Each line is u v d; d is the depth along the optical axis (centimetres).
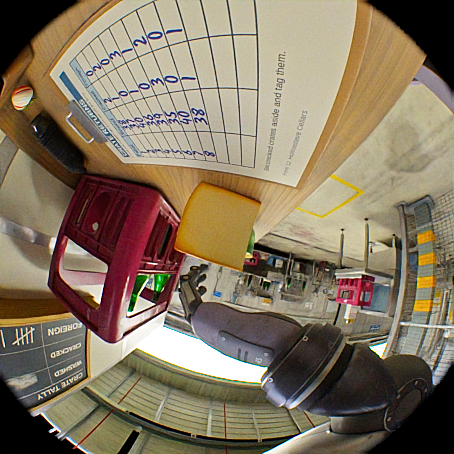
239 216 23.0
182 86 8.5
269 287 420.1
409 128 28.1
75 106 9.1
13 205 12.2
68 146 17.1
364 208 117.1
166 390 288.0
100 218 34.7
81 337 37.2
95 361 44.2
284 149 12.4
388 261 123.6
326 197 131.5
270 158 14.2
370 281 112.4
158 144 16.4
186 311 12.7
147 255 33.0
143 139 15.8
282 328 7.6
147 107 10.9
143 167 23.6
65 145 16.2
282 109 8.6
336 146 9.8
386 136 45.6
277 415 220.6
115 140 16.5
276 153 13.2
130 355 342.5
